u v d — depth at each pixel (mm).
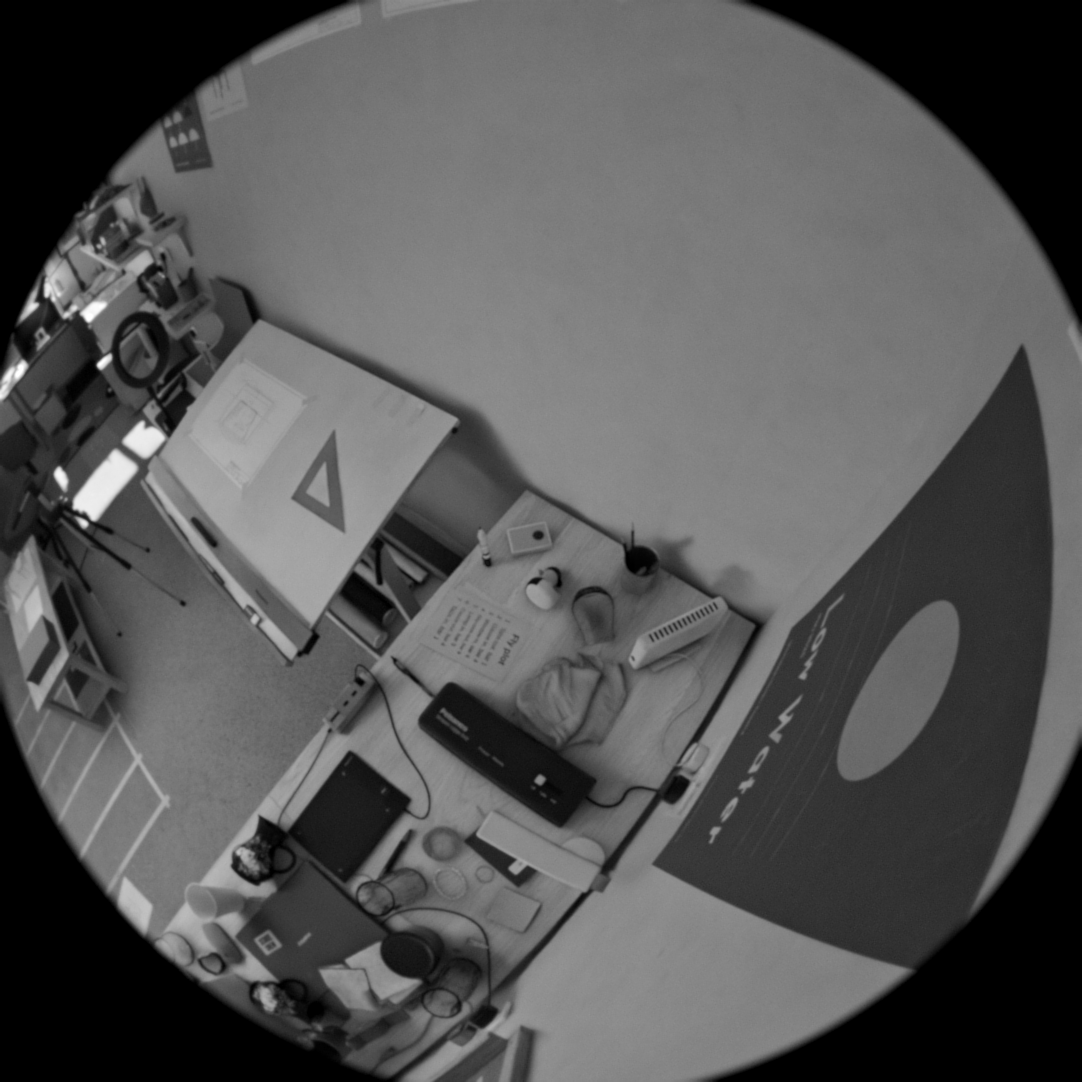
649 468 959
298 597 1064
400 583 1335
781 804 343
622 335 752
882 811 198
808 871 225
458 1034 491
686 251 571
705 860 409
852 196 375
